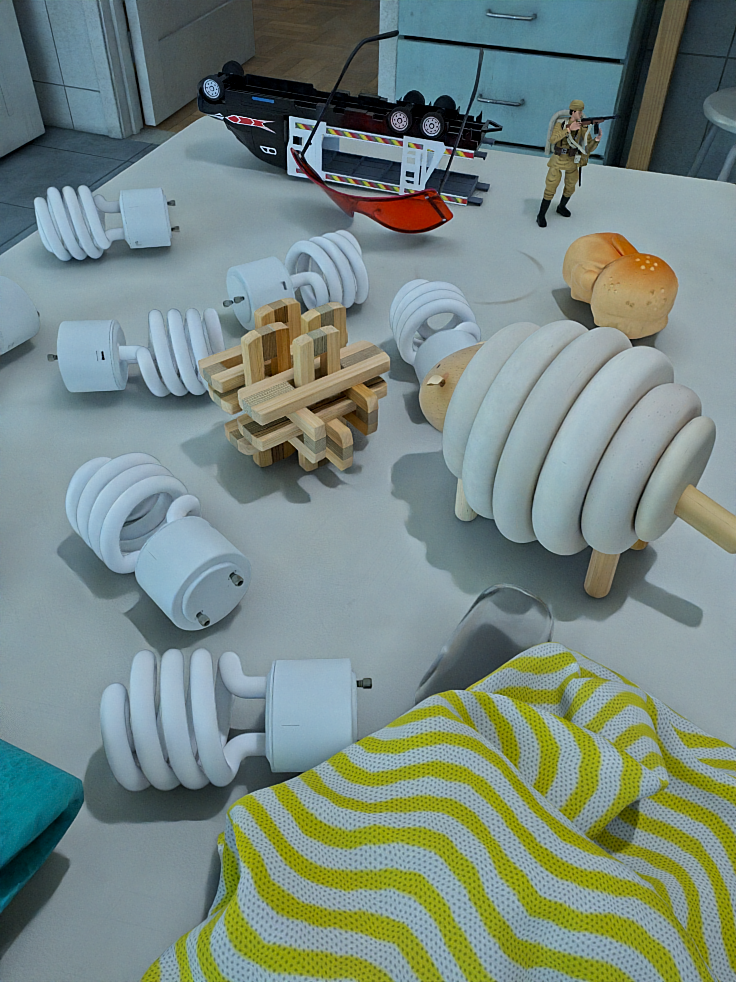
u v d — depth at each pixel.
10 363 0.574
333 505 0.477
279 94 0.794
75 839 0.334
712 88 2.192
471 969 0.247
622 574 0.443
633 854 0.326
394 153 0.867
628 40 1.781
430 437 0.525
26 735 0.367
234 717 0.375
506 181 0.819
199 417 0.535
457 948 0.249
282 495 0.482
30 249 0.696
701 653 0.406
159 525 0.445
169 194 0.781
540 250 0.714
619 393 0.362
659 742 0.346
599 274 0.603
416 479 0.495
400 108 0.737
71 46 2.706
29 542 0.451
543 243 0.724
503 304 0.647
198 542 0.385
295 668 0.336
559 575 0.441
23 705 0.378
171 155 0.849
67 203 0.645
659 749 0.327
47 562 0.441
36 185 2.561
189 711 0.361
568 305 0.647
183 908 0.315
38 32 2.714
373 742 0.311
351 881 0.264
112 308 0.630
